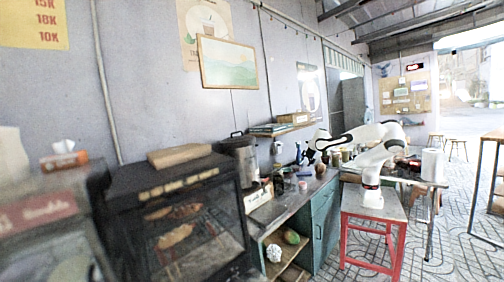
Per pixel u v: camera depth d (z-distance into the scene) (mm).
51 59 541
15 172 319
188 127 936
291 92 1615
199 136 982
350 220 1680
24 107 496
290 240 1002
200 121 985
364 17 2598
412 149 3493
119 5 684
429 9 2333
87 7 604
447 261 994
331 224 1244
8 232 212
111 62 682
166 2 827
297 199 983
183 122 916
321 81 2070
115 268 315
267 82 1379
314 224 1041
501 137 953
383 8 2280
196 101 966
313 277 1133
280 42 1496
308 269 1110
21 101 490
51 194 248
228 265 482
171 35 856
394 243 1270
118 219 303
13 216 215
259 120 1320
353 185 1362
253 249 763
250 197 877
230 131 1133
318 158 2027
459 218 1333
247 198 863
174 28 865
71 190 269
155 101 816
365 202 1061
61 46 558
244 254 522
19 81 484
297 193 1055
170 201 371
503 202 1331
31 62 503
